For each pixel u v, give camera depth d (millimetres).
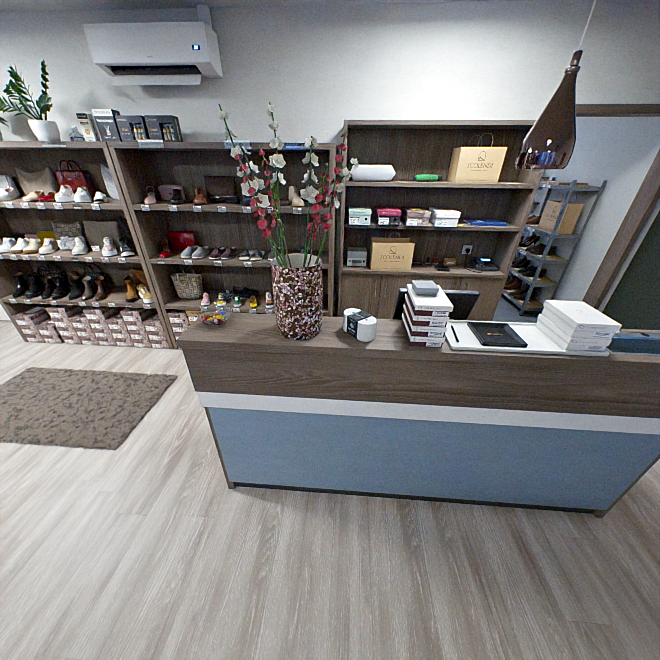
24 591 1315
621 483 1447
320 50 2087
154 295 2714
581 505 1566
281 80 2190
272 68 2158
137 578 1360
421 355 1087
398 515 1615
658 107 2103
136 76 2153
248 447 1518
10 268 2936
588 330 1020
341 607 1277
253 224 2727
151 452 1953
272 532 1535
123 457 1918
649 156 2551
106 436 2039
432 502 1679
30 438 2029
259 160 2450
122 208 2324
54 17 2100
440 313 1029
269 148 2032
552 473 1447
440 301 1044
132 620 1235
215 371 1220
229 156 2451
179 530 1539
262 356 1160
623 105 2112
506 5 1907
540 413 1213
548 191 3800
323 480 1622
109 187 2532
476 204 2514
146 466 1862
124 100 2327
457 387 1169
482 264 2587
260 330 1204
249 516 1603
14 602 1282
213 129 2384
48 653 1150
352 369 1161
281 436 1452
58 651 1155
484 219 2538
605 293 2840
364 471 1551
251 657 1145
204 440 2041
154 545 1478
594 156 3130
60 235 2790
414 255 2781
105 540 1495
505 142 2273
